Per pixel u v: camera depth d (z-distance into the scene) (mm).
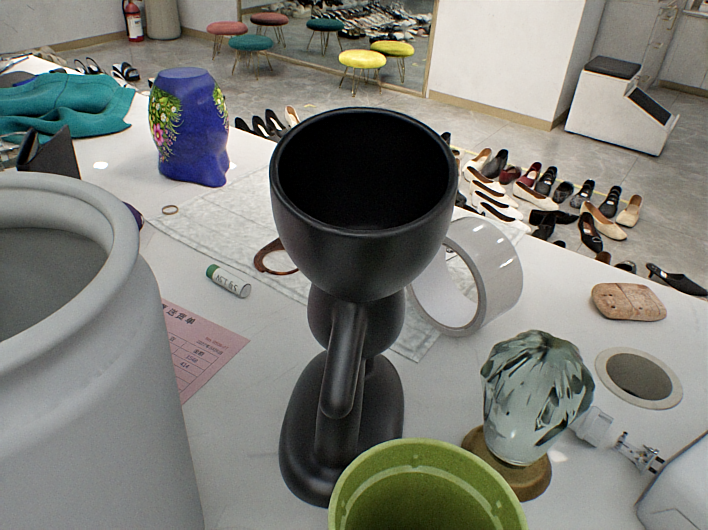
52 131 753
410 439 287
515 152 3098
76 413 168
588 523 342
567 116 3659
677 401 429
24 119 742
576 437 397
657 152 3147
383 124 292
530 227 2417
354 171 319
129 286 205
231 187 678
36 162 545
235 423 392
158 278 525
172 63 4159
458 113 3575
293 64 4295
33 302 275
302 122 280
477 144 3162
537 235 2270
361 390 334
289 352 454
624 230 2444
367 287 267
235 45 3801
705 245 2378
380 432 370
